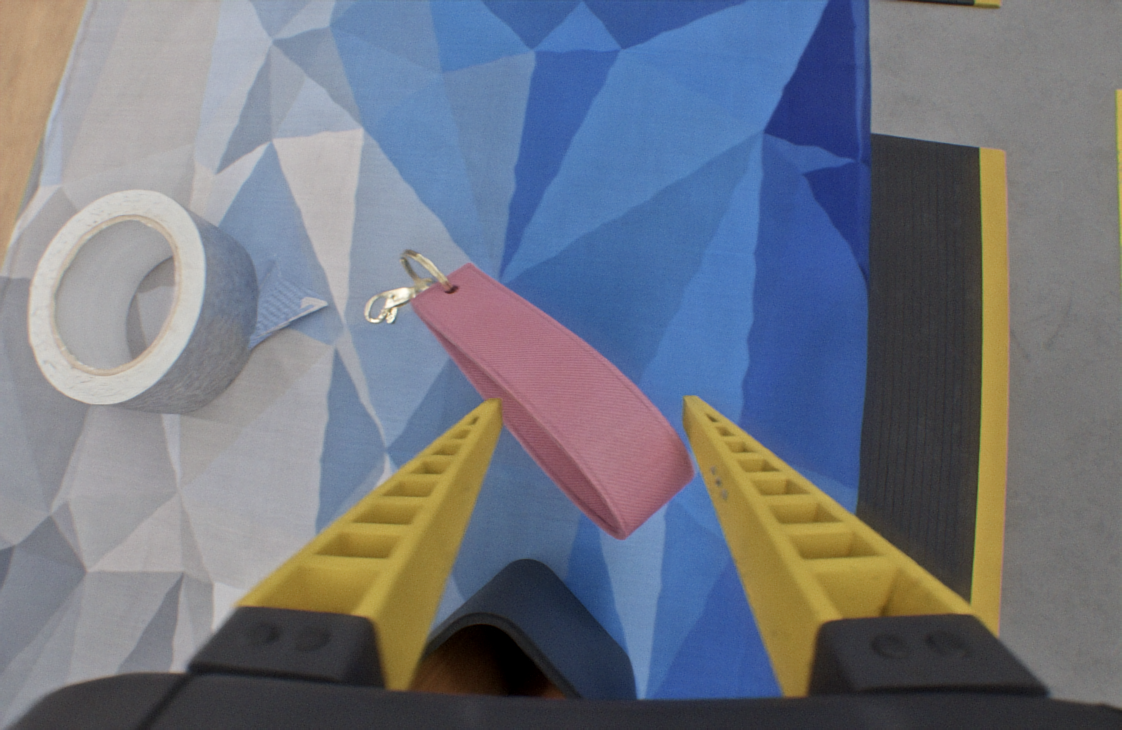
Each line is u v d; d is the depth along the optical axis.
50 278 0.267
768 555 0.094
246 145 0.324
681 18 0.308
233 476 0.291
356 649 0.071
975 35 1.171
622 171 0.296
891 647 0.064
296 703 0.053
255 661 0.067
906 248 1.100
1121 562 0.969
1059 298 1.059
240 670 0.066
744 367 0.273
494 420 0.180
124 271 0.302
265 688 0.055
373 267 0.302
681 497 0.266
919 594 0.077
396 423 0.286
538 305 0.289
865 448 1.047
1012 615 0.975
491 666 0.228
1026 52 1.152
